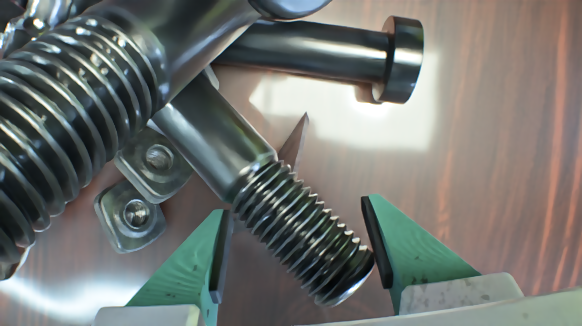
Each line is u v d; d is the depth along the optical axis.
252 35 0.126
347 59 0.127
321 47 0.126
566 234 0.163
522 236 0.163
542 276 0.166
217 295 0.083
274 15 0.054
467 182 0.159
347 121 0.154
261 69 0.150
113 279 0.162
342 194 0.158
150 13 0.051
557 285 0.167
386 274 0.080
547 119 0.155
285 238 0.086
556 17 0.149
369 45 0.126
